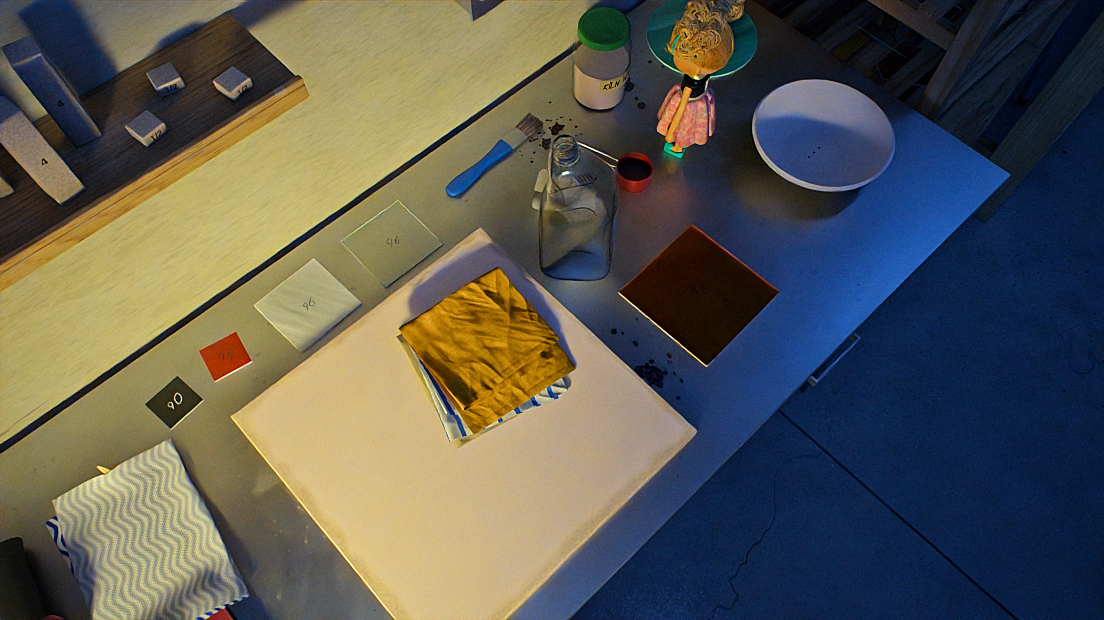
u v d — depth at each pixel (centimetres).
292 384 102.5
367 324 106.3
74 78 76.2
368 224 115.3
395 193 117.7
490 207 116.7
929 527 176.0
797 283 111.2
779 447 183.9
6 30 69.2
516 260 112.7
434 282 109.2
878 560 172.8
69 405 105.1
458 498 96.0
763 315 109.0
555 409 101.1
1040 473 181.6
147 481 98.2
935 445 184.3
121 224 91.4
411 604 90.6
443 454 98.4
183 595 91.6
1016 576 171.6
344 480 96.9
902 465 182.2
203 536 95.1
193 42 80.8
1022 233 210.1
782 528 175.7
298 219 112.4
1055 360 194.0
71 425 101.6
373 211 116.3
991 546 174.3
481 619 89.9
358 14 95.3
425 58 108.7
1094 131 225.1
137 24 77.0
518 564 92.6
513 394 101.1
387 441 99.1
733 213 116.4
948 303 200.8
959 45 118.7
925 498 178.9
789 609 168.3
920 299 201.2
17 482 98.4
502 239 114.2
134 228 93.1
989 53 138.4
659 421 100.4
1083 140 223.7
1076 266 205.7
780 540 174.6
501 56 120.3
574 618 167.3
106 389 103.8
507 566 92.5
